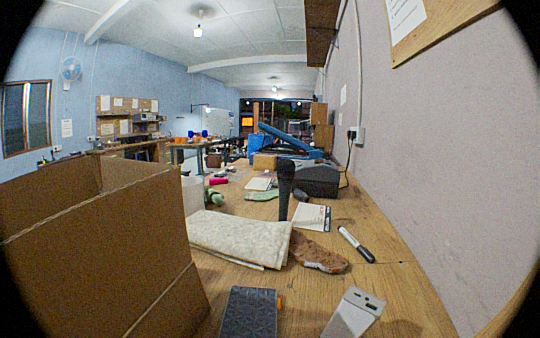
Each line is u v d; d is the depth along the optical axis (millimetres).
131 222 85
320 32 1476
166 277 118
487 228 109
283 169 392
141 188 93
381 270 264
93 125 2061
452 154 215
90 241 53
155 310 96
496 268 68
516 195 63
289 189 412
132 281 80
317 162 625
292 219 471
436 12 149
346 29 1000
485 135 127
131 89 2813
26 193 62
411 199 358
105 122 2325
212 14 2036
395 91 449
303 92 8487
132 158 3199
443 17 137
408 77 357
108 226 67
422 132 321
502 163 94
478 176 145
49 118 1087
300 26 2504
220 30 2631
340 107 1448
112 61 2079
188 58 3891
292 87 8001
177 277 137
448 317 109
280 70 5413
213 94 6488
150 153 3378
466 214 163
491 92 98
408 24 269
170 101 4213
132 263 83
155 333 86
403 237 363
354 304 116
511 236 59
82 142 1867
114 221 71
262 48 3627
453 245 178
